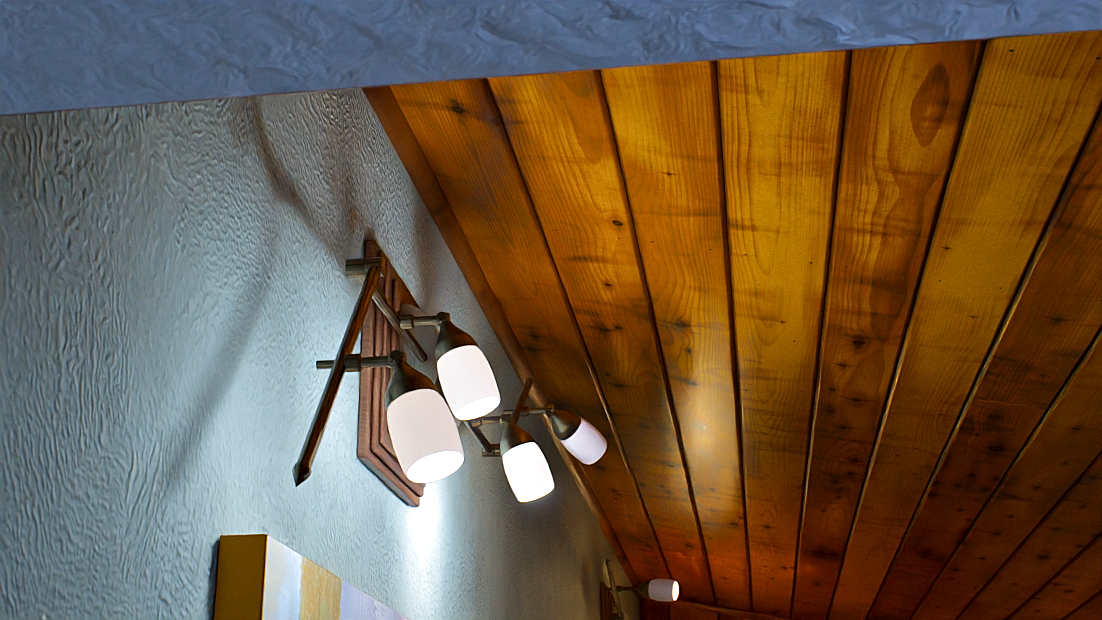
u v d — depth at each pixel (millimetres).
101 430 936
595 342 2486
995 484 2867
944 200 1705
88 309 928
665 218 1909
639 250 2053
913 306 2053
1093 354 2081
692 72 1521
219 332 1159
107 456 944
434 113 1740
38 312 861
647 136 1687
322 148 1488
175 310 1072
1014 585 3796
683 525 3894
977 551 3488
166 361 1050
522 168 1844
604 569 4086
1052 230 1717
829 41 399
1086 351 2092
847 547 3764
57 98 426
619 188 1845
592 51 403
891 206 1740
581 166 1804
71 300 905
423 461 1155
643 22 389
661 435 3010
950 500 3059
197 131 1138
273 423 1282
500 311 2404
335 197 1526
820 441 2813
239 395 1198
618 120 1662
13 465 821
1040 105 1449
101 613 923
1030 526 3143
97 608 918
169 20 386
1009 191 1642
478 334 2317
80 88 420
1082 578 3551
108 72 412
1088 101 1424
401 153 1815
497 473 2416
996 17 388
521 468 1822
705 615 5206
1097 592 3704
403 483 1699
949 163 1610
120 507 959
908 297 2009
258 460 1236
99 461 932
